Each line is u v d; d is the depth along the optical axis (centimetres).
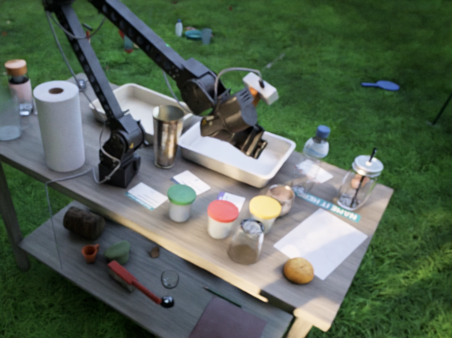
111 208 111.5
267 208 100.7
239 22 420.3
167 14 435.8
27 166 123.6
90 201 114.2
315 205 114.3
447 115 303.6
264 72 341.9
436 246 207.7
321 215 111.4
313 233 106.6
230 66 348.0
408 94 326.2
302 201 115.3
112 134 105.8
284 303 92.2
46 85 110.5
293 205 114.0
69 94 107.2
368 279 192.2
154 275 165.6
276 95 81.4
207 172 123.3
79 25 95.3
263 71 346.9
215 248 102.2
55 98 105.6
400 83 338.9
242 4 469.4
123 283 161.0
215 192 117.0
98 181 119.3
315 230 107.4
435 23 441.1
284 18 432.2
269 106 303.8
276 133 278.9
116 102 103.3
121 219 110.5
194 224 107.9
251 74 85.1
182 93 84.0
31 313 175.9
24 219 216.4
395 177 248.7
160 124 111.2
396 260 199.9
